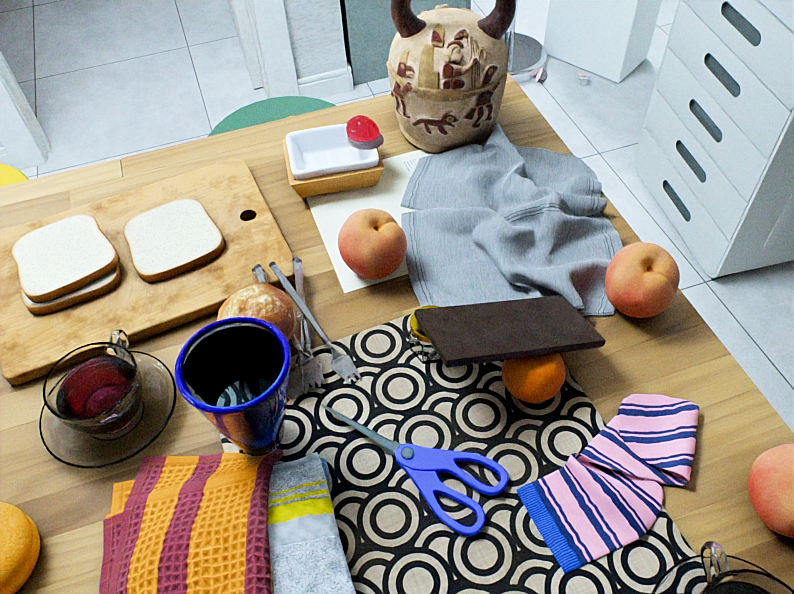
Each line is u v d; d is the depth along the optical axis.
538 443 0.697
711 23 1.735
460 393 0.736
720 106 1.774
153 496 0.659
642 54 2.624
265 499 0.614
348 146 0.968
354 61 2.573
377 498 0.668
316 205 0.930
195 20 2.992
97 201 0.926
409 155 0.986
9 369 0.762
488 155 0.928
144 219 0.882
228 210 0.905
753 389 0.731
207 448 0.713
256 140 1.021
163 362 0.781
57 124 2.570
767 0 1.529
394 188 0.944
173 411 0.741
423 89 0.890
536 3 2.969
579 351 0.769
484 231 0.851
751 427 0.703
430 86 0.884
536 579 0.615
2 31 2.998
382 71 2.644
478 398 0.732
